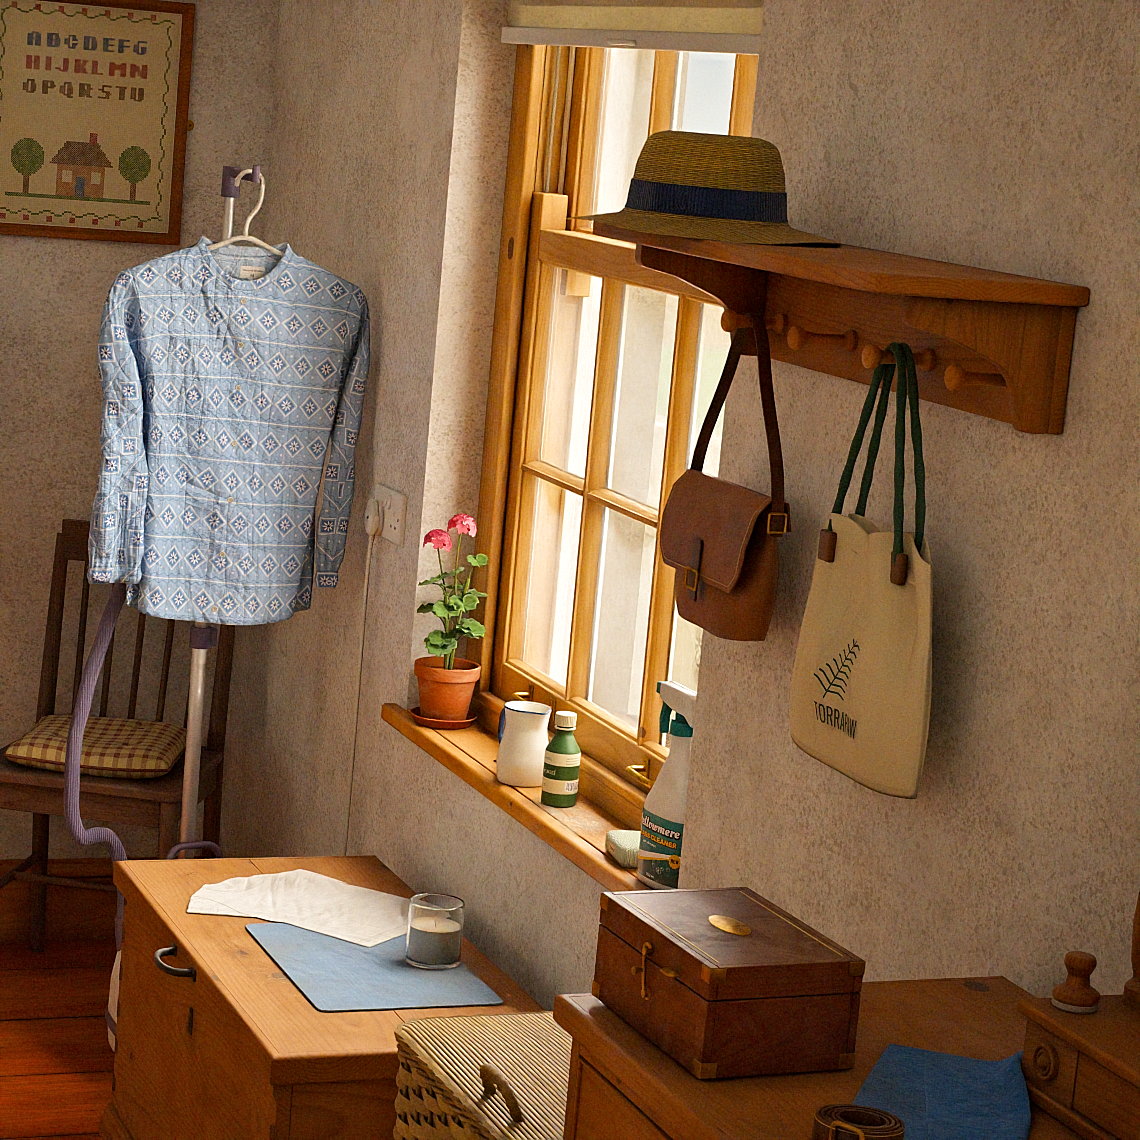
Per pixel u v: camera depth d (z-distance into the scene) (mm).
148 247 5419
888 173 3167
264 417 4769
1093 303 2775
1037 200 2874
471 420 4607
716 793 3552
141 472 4694
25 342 5365
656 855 3705
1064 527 2816
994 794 2930
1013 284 2743
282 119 5394
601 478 4252
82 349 5408
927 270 2818
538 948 4098
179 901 4226
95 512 4698
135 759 5075
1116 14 2746
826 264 2786
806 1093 2465
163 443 4706
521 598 4537
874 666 3004
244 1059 3770
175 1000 4111
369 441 4866
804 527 3342
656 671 4033
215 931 4095
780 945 2537
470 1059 3315
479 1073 3273
